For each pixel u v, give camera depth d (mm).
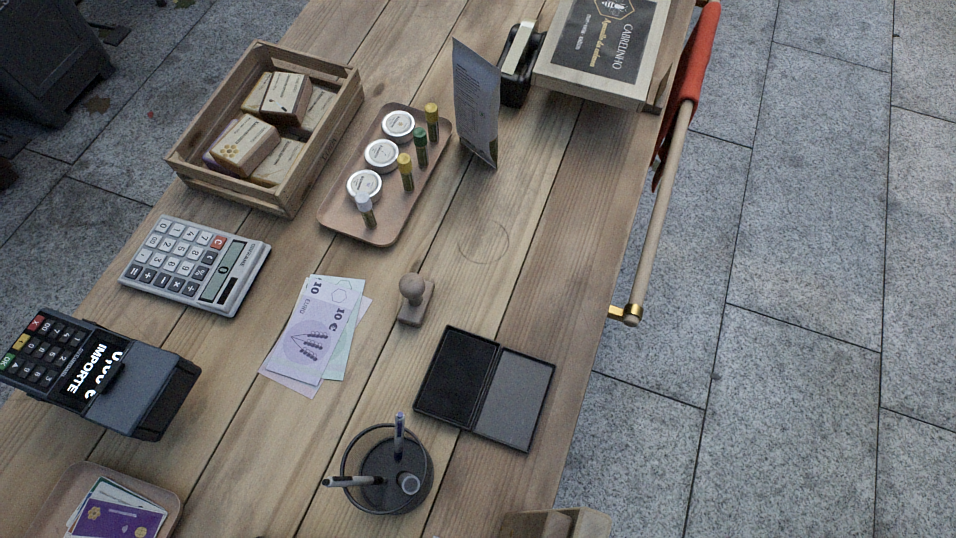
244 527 549
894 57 2023
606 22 760
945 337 1537
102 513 543
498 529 557
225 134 688
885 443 1401
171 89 1822
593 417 1401
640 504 1315
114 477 564
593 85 708
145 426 493
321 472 575
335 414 601
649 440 1382
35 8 1519
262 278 670
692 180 1742
